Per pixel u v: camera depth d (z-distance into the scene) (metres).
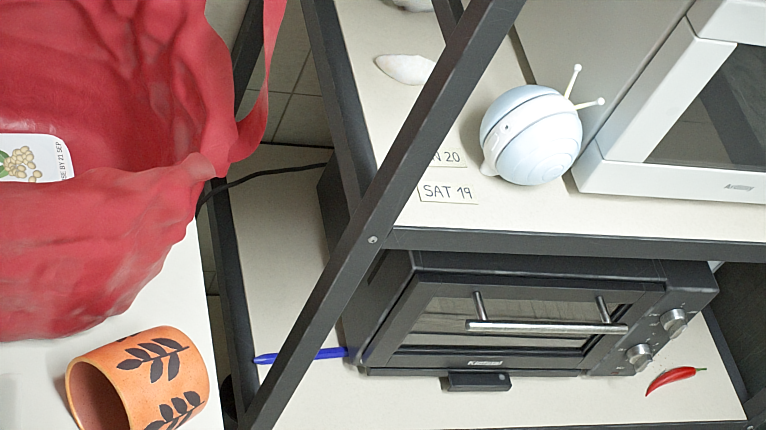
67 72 1.031
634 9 0.952
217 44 0.902
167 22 0.936
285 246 1.373
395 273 1.175
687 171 1.023
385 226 0.927
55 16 0.982
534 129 0.955
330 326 1.040
